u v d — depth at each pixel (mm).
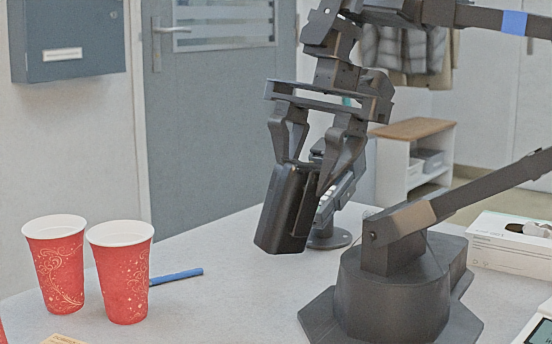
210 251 886
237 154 2532
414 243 640
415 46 2938
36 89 1743
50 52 1631
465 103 3928
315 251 887
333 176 616
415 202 576
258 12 2510
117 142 2030
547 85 3532
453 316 665
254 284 776
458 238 785
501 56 3697
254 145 2612
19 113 1709
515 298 722
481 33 3750
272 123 638
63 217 713
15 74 1640
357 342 615
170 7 2101
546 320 533
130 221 696
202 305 717
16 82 1645
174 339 637
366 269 620
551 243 771
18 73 1627
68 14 1657
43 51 1612
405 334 600
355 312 614
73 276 675
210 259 857
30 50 1580
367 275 610
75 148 1895
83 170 1934
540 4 3447
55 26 1630
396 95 3644
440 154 3688
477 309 698
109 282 644
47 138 1804
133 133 2080
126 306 656
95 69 1769
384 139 3311
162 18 2081
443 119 3796
